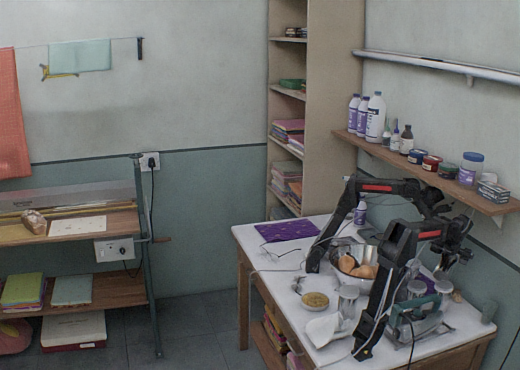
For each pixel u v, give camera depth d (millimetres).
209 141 2763
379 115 1927
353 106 2109
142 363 2410
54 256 2728
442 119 1661
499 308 1417
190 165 2782
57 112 2433
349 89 2220
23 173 2342
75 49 2202
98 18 2314
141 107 2569
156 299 3041
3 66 2115
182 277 3047
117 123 2561
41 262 2715
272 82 2697
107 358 2433
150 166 2626
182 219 2895
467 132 1528
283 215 2835
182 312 2902
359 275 1629
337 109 2241
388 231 1236
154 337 2458
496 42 1307
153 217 2833
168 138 2682
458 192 1373
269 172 2906
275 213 2857
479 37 1382
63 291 2420
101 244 2125
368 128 1974
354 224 2255
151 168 2645
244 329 2482
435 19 1596
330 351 1360
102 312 2681
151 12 2388
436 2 1568
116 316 2833
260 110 2785
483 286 1502
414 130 1854
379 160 2163
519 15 1179
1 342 2317
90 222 2212
